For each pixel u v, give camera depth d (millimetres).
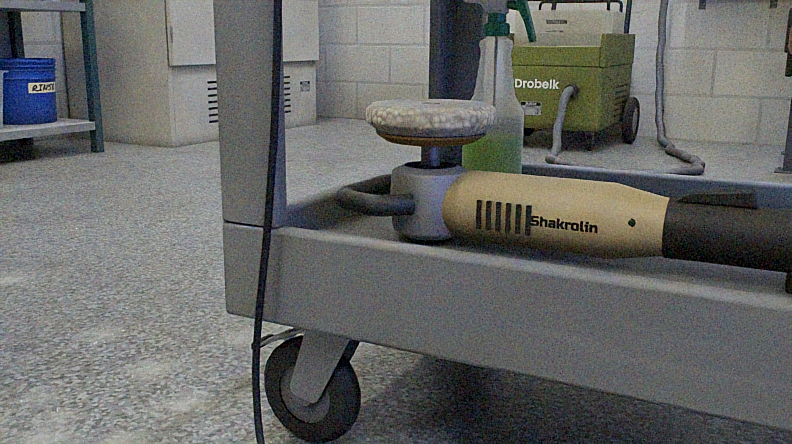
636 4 3591
